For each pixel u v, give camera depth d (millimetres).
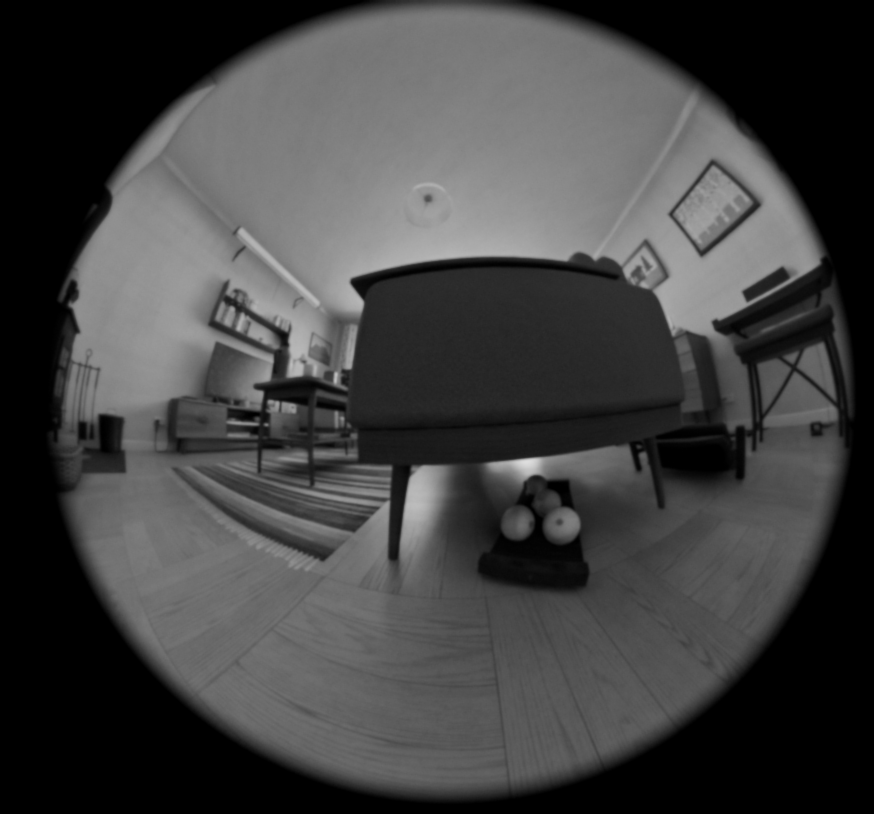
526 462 1136
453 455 278
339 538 325
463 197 1270
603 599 119
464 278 302
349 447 2403
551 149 629
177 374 615
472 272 304
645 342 265
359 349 292
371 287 317
